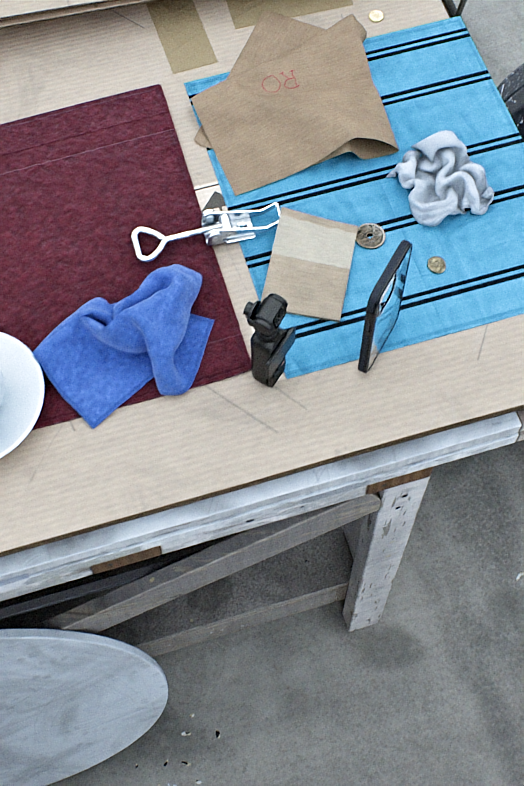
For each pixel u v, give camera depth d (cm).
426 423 117.0
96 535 115.1
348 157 132.7
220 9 143.6
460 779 187.1
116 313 118.2
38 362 117.8
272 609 182.9
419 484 133.5
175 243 127.4
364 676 194.8
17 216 129.5
